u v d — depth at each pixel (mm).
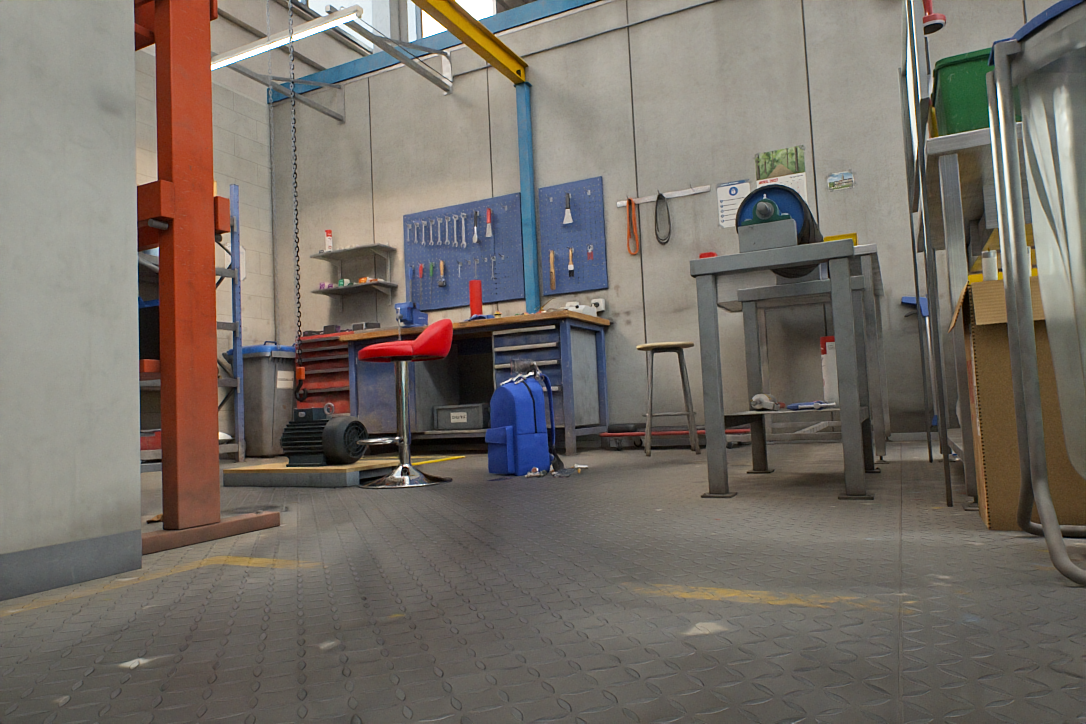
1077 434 1406
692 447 4196
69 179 1413
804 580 1134
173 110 1793
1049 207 1992
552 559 1382
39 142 1368
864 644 832
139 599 1220
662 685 740
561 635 918
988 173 1947
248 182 6397
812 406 2136
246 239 6333
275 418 5807
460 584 1216
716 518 1771
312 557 1518
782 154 4631
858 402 1999
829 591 1064
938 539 1397
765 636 876
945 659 774
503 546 1538
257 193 6480
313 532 1854
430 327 2997
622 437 4560
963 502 1837
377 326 5756
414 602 1114
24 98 1350
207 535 1789
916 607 965
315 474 3113
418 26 9151
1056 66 1346
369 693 756
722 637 880
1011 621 889
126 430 1481
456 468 3766
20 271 1322
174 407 1747
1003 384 1463
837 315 2029
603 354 4970
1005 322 1438
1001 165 1296
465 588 1187
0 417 1276
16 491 1291
